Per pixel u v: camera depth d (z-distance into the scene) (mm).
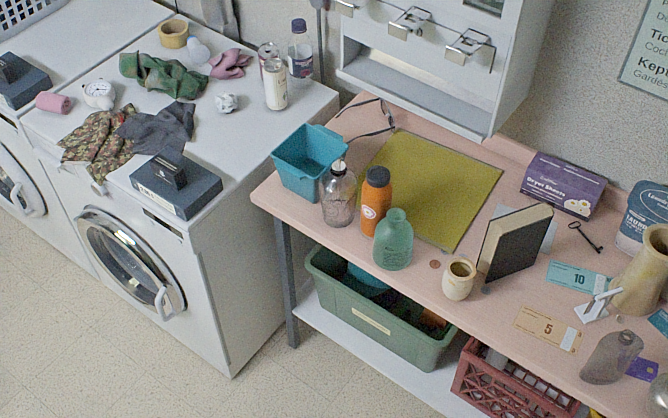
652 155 1600
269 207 1775
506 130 1838
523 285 1604
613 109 1586
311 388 2388
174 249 1866
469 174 1829
